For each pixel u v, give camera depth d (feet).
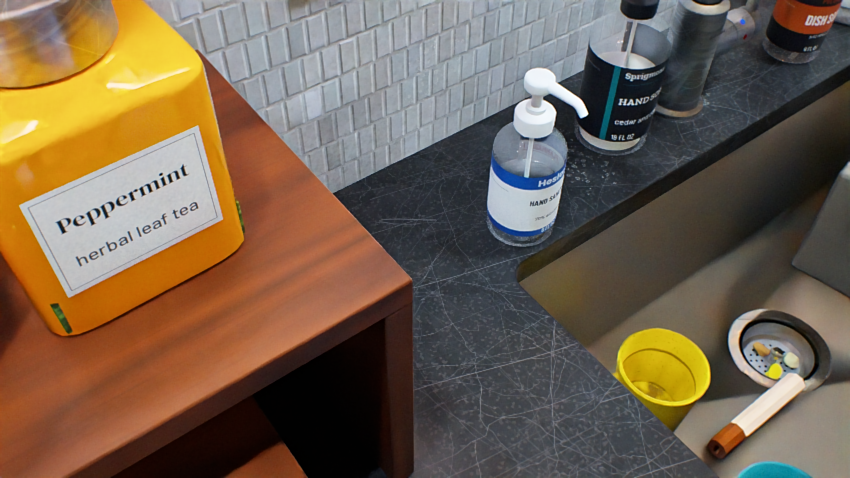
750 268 3.196
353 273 1.297
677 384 2.722
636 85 2.304
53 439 1.099
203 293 1.269
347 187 2.420
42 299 1.136
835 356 2.920
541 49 2.600
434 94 2.413
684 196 2.674
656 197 2.521
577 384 1.967
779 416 2.756
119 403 1.137
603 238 2.488
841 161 3.460
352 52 2.105
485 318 2.098
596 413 1.914
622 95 2.333
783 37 2.790
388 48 2.176
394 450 1.666
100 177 1.053
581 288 2.609
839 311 3.056
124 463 1.122
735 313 3.047
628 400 1.938
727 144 2.606
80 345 1.202
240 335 1.216
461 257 2.237
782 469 2.326
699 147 2.548
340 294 1.269
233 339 1.211
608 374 1.986
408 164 2.489
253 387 1.201
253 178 1.443
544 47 2.603
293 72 2.025
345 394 1.771
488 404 1.929
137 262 1.186
